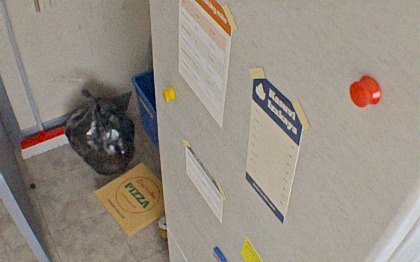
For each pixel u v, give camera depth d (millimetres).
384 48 342
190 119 821
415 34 307
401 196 384
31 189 2247
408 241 495
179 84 807
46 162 2383
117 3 2166
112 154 2182
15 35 1976
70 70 2292
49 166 2366
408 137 352
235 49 571
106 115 2166
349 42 378
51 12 2002
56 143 2440
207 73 675
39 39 2065
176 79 812
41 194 2238
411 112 340
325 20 395
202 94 723
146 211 2157
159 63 868
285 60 479
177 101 851
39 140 2359
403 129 355
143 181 2279
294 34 447
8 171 1662
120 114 2250
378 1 328
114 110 2237
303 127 492
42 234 2078
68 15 2064
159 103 964
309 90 459
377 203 420
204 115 752
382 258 469
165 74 858
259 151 612
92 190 2275
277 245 672
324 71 425
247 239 776
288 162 551
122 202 2186
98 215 2174
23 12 1920
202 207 955
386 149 383
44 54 2138
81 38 2195
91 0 2075
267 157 597
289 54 468
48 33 2070
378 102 369
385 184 400
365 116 394
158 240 2098
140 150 2472
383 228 423
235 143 678
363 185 431
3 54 2007
